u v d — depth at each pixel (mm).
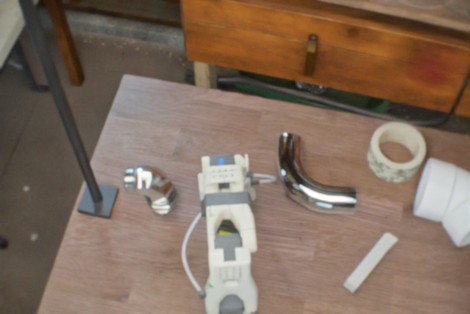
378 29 1295
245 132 1250
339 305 1077
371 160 1195
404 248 1127
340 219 1157
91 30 2431
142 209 1169
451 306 1071
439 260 1114
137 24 2382
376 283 1095
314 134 1247
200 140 1242
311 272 1107
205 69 1581
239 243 837
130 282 1099
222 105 1282
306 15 1314
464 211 1062
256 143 1238
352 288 1065
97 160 1221
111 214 1162
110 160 1221
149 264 1116
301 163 1165
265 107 1279
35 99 2289
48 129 2224
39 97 2293
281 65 1467
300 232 1145
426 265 1110
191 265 1115
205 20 1401
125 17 2385
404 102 1466
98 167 1213
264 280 1101
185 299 1084
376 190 1186
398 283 1094
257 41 1418
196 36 1453
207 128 1255
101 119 2242
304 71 1417
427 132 1249
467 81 1368
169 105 1283
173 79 2326
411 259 1116
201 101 1287
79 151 1014
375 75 1415
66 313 1070
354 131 1250
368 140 1240
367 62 1386
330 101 1648
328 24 1319
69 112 931
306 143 1237
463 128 2217
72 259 1120
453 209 1077
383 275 1102
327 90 1939
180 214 1164
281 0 1323
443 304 1073
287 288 1093
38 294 1923
